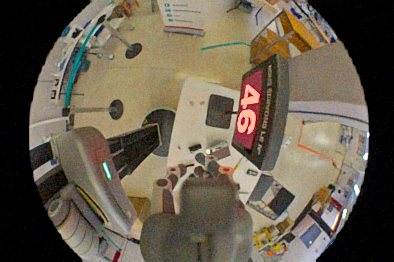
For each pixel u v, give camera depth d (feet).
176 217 0.222
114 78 3.772
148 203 5.021
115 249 3.911
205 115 2.087
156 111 3.493
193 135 2.149
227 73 4.172
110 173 0.509
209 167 0.534
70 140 0.294
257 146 0.673
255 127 0.725
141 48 3.553
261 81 0.659
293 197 2.592
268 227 7.218
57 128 2.468
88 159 0.351
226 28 3.601
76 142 0.308
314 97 1.162
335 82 0.492
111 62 3.523
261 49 3.197
